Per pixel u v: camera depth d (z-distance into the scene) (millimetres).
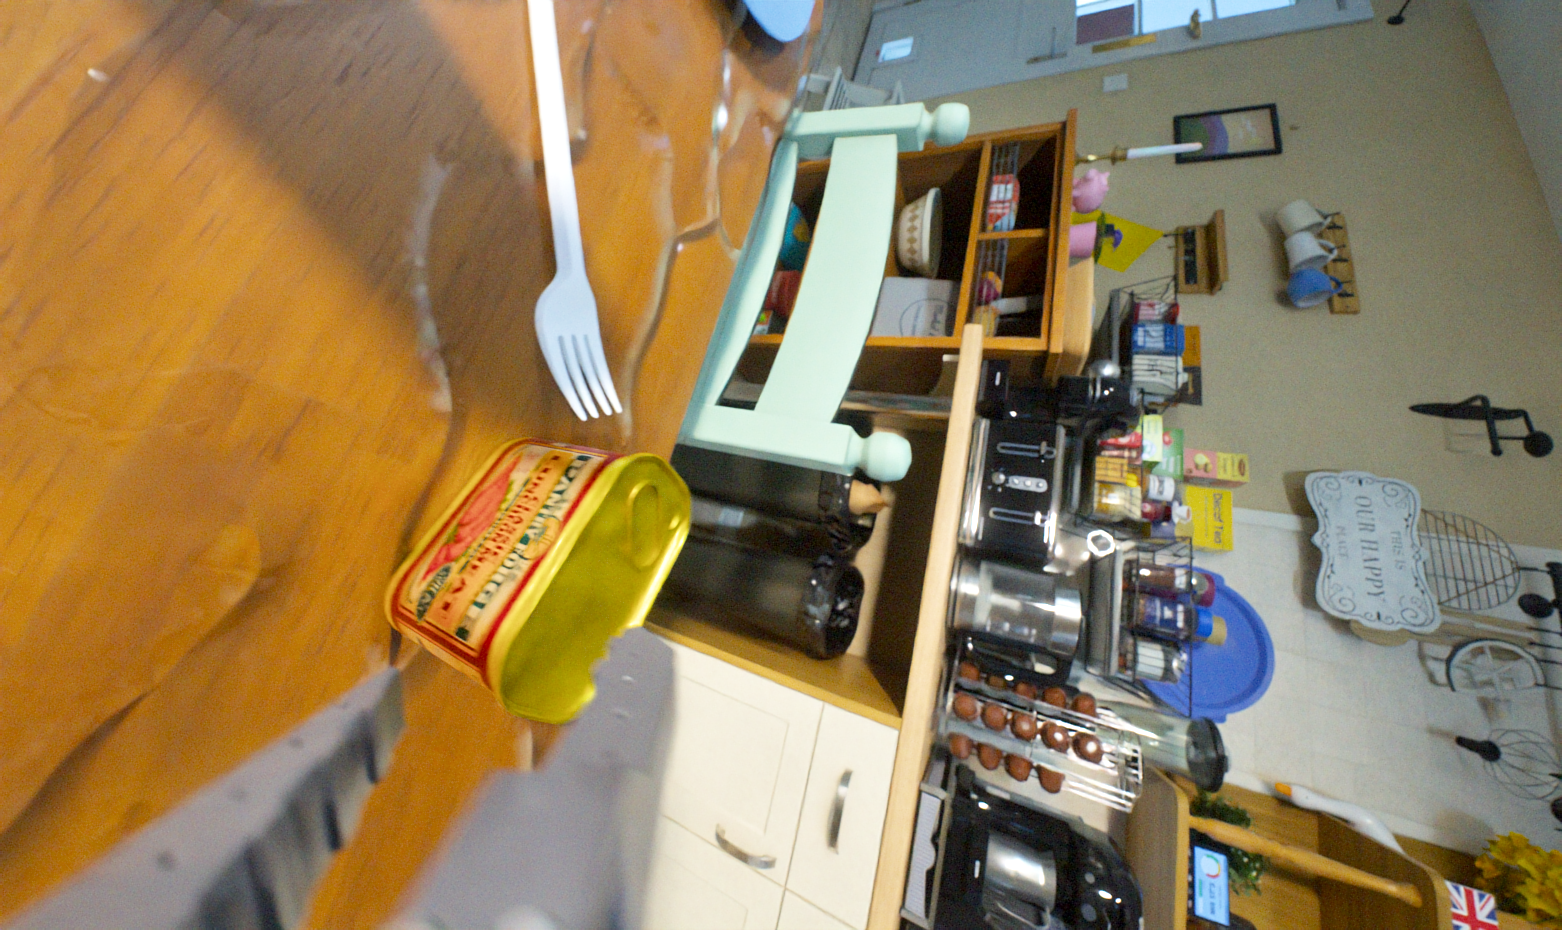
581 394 230
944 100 2145
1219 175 1518
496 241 195
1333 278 1225
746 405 1404
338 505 155
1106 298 1510
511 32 189
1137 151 1230
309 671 152
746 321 474
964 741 833
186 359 120
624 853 54
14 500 97
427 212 170
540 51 196
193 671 126
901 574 1433
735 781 828
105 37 100
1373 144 1368
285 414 140
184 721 125
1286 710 1001
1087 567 1249
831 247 482
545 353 219
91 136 101
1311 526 1098
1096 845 746
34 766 101
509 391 209
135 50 105
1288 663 1028
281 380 139
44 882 102
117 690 113
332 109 142
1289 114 1503
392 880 181
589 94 228
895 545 1473
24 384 97
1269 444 1200
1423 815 866
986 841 735
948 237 1743
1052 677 810
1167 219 1530
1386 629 940
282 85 130
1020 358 1104
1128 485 1133
